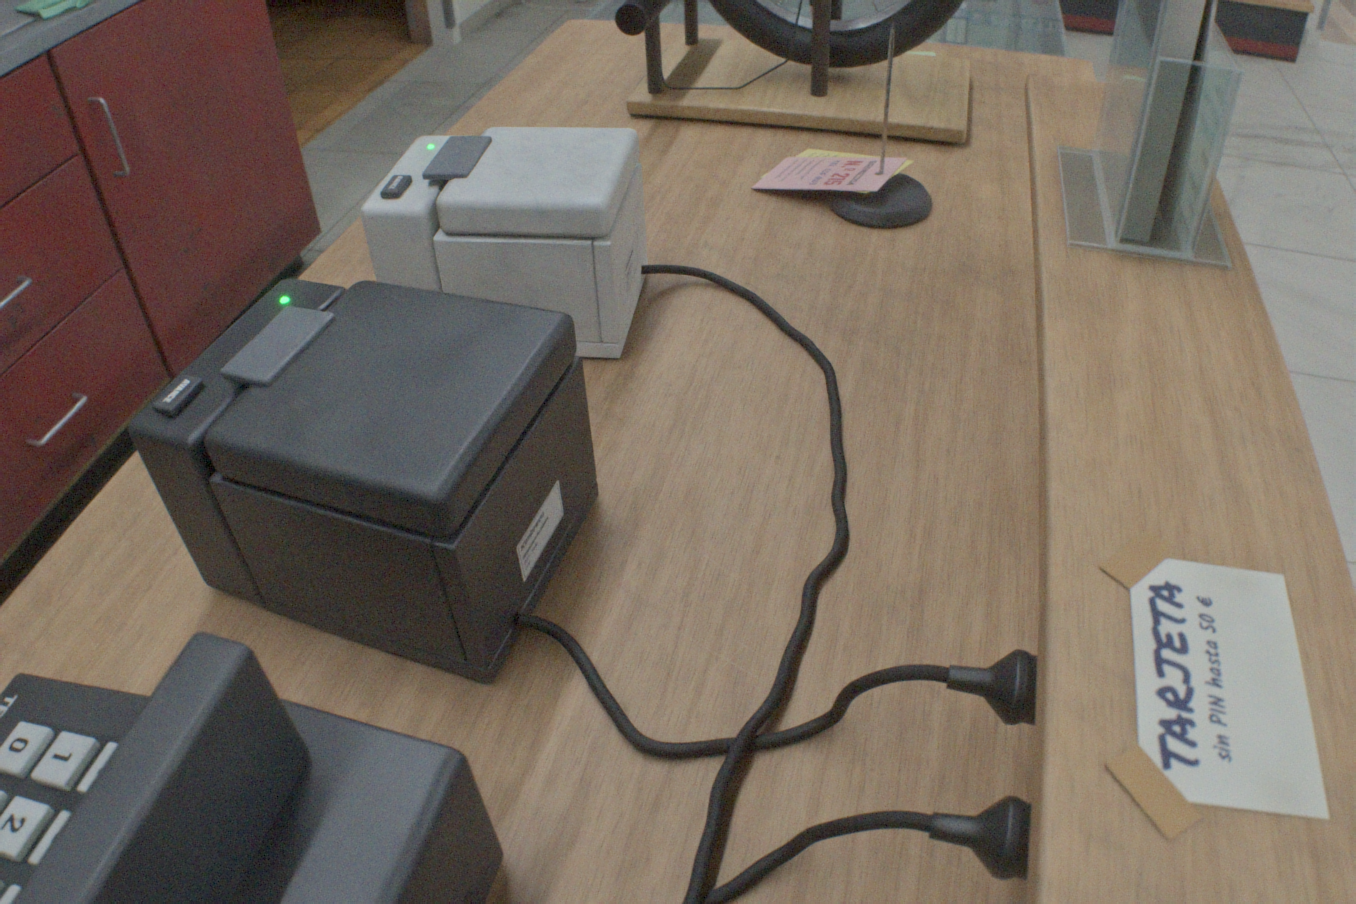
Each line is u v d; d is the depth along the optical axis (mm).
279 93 2257
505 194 622
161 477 472
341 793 340
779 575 538
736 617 517
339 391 457
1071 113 645
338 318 504
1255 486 369
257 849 322
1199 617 321
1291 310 2303
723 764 436
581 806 436
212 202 2095
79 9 1633
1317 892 244
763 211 846
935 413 637
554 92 1071
